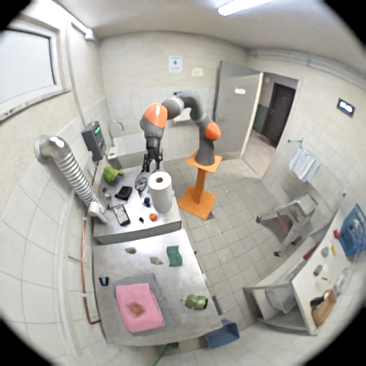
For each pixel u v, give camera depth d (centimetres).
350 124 41.5
